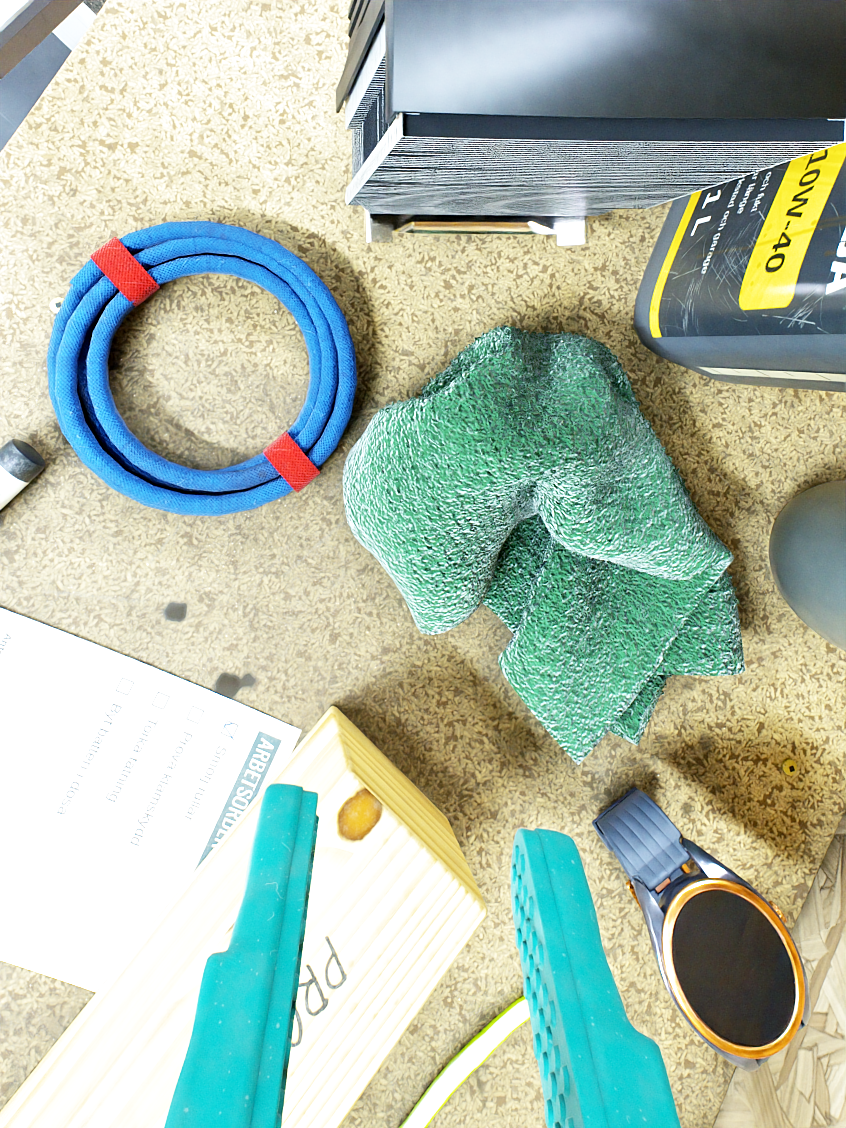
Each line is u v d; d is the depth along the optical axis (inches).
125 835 12.26
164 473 11.82
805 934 14.10
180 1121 4.27
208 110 12.63
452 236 13.31
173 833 12.38
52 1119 10.73
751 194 11.62
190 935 11.16
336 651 12.86
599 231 13.77
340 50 13.02
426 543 11.55
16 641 12.01
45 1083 11.45
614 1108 4.61
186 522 12.48
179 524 12.46
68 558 12.18
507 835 13.30
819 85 7.96
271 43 12.83
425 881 11.04
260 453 12.69
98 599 12.24
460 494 11.10
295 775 12.00
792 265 10.13
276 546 12.72
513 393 11.35
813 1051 13.25
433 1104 12.71
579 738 12.48
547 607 12.45
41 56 33.94
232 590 12.59
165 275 11.91
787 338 10.25
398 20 7.25
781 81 7.89
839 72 7.99
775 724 14.15
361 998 10.87
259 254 12.11
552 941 5.45
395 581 12.17
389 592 13.03
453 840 12.37
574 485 11.40
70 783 12.13
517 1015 13.00
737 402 14.16
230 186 12.67
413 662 13.08
